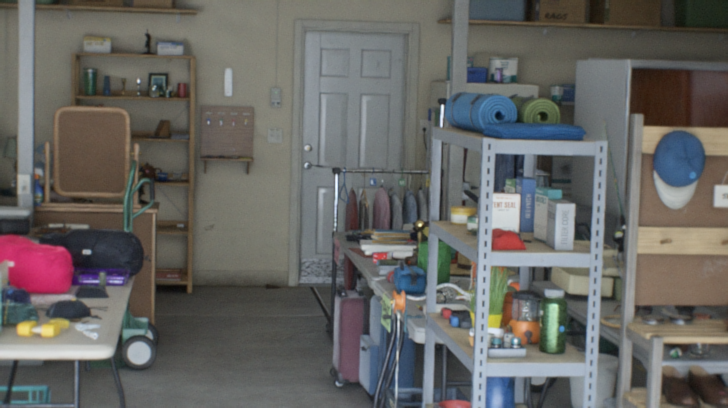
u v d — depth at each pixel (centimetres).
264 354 811.2
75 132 807.5
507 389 499.6
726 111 1011.9
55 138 806.4
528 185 477.1
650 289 458.0
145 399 692.6
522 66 1077.7
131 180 754.6
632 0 1045.0
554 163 1071.4
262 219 1063.2
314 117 1071.6
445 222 503.2
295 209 1064.2
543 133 425.5
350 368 727.5
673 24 1090.3
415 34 1062.2
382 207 849.9
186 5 1038.4
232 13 1043.6
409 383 688.3
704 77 1006.5
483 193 418.4
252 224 1062.6
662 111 1004.2
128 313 769.8
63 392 702.1
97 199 1043.8
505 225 449.2
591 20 1072.5
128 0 1032.3
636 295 457.6
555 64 1081.0
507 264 422.0
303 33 1051.9
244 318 926.6
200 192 1054.7
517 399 520.5
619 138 896.1
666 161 441.6
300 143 1060.5
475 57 1072.0
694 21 1056.7
